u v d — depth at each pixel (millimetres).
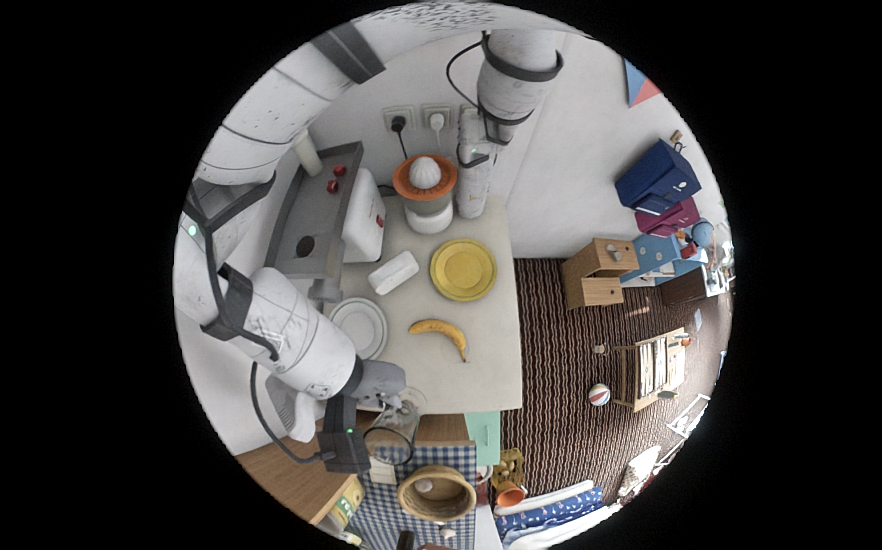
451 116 436
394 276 516
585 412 1205
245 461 124
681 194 425
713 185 370
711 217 618
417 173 431
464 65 297
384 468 369
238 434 162
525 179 728
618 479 947
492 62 134
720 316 1408
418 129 477
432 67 300
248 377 252
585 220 984
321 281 380
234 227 81
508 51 114
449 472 344
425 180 444
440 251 596
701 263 853
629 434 1108
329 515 167
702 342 1314
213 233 60
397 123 412
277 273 119
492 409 495
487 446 802
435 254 592
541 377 1289
